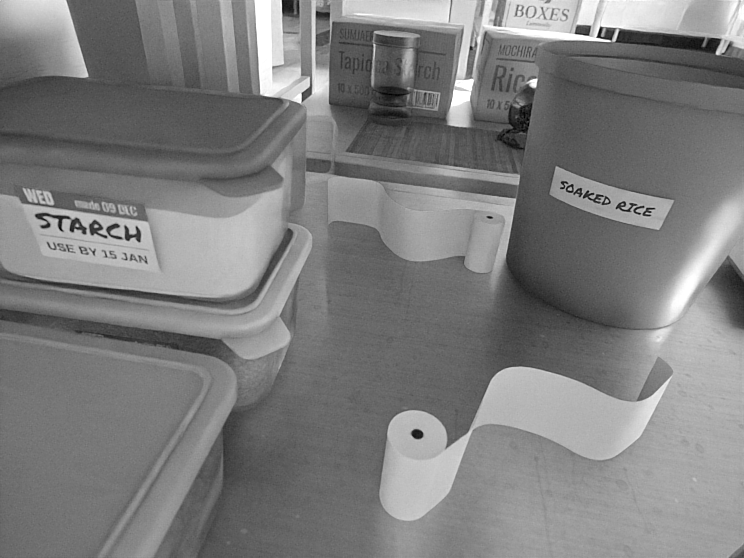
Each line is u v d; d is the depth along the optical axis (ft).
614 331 1.597
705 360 1.505
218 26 2.157
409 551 0.943
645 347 1.538
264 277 1.115
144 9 2.166
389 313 1.587
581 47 1.780
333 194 2.040
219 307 1.008
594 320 1.618
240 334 0.971
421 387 1.317
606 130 1.295
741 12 15.468
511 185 2.682
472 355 1.443
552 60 1.377
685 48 17.492
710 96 1.119
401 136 3.257
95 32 3.876
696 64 1.753
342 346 1.433
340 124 3.402
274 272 1.123
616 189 1.348
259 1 4.891
